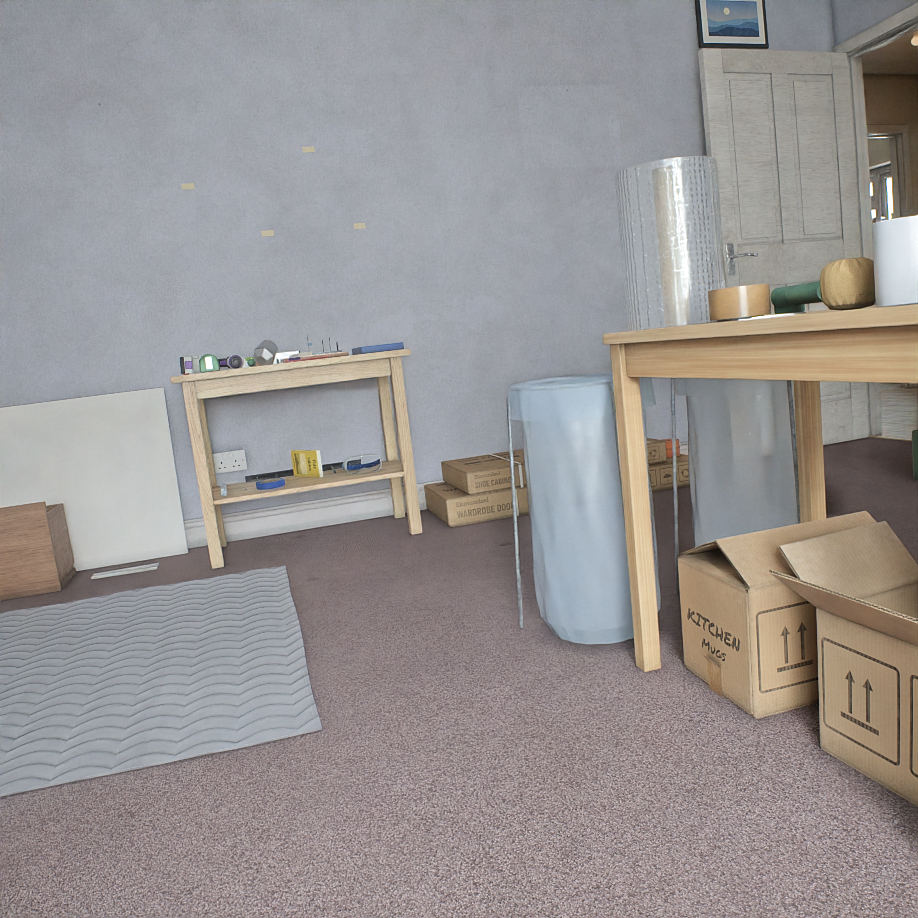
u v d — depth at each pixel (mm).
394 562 2731
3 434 3081
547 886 1020
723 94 3610
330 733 1522
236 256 3259
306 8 3217
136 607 2519
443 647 1903
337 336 3406
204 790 1356
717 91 3599
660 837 1092
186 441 3290
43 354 3105
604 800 1198
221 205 3220
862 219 3977
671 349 1365
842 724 1201
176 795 1348
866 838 1029
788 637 1376
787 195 3772
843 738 1203
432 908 1002
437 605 2221
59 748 1565
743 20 3727
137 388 3215
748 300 1196
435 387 3546
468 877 1056
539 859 1077
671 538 2628
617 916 949
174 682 1857
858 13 3707
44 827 1281
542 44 3497
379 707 1614
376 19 3296
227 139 3197
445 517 3204
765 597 1355
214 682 1832
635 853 1064
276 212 3281
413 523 3111
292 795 1312
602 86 3594
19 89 2971
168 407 3255
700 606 1518
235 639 2115
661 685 1564
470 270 3528
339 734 1514
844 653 1178
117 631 2290
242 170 3226
